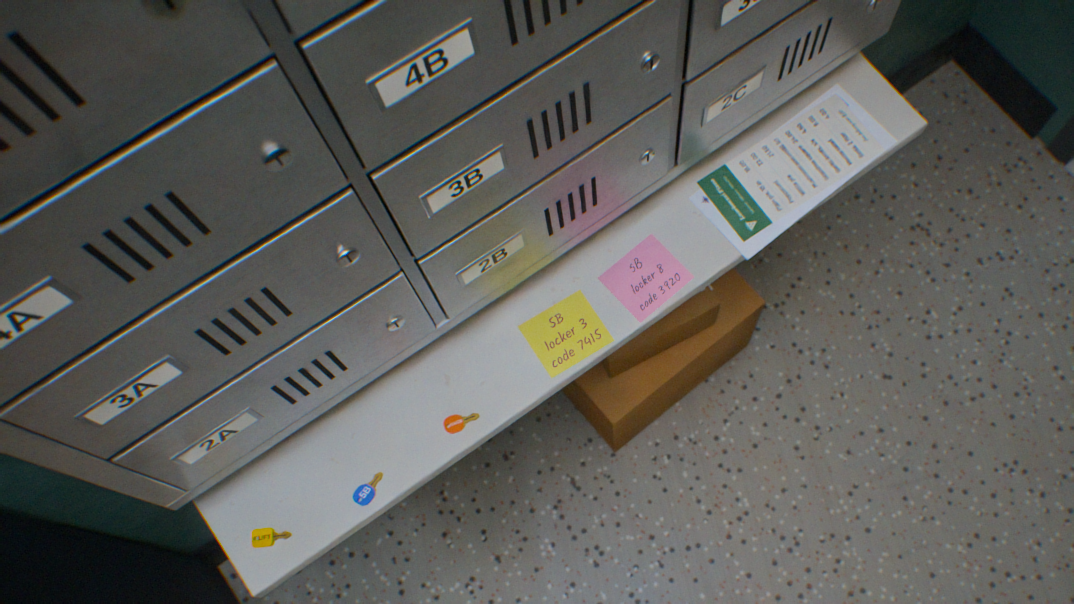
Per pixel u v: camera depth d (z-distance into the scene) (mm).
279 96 494
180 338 616
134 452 698
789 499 1805
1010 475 1819
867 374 1881
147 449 706
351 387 849
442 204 681
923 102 2067
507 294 956
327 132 550
